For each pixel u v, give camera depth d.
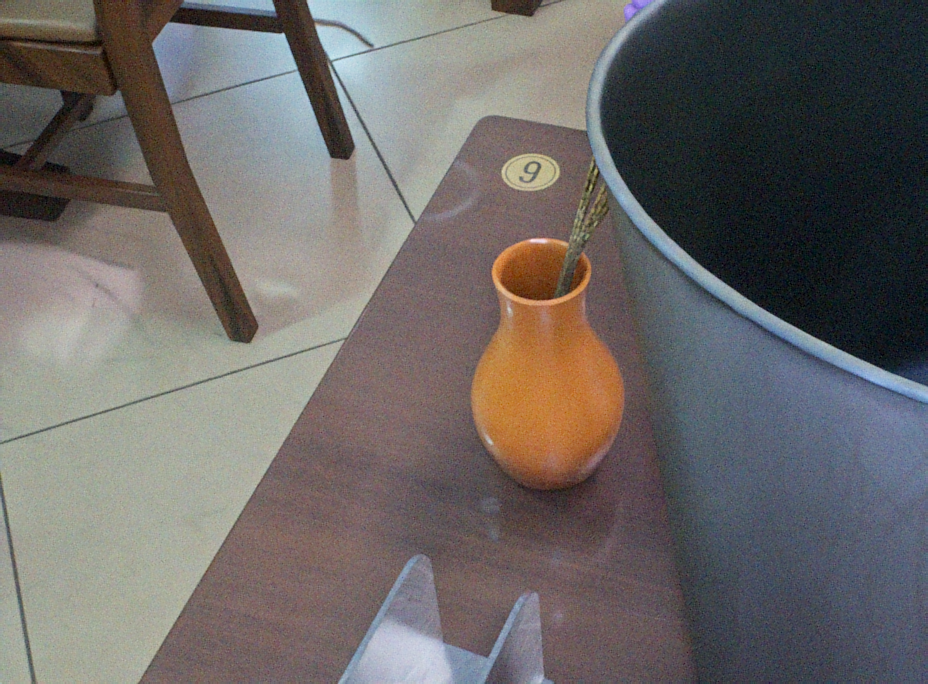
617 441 0.697
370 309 0.773
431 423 0.713
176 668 0.625
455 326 0.760
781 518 0.383
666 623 0.623
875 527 0.356
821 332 0.540
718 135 0.467
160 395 1.781
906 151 0.490
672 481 0.442
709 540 0.430
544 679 0.605
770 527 0.390
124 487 1.678
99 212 2.036
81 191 1.722
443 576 0.649
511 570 0.648
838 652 0.407
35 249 1.989
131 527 1.636
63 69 1.570
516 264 0.624
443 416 0.716
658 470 0.683
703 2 0.436
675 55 0.438
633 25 0.419
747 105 0.466
